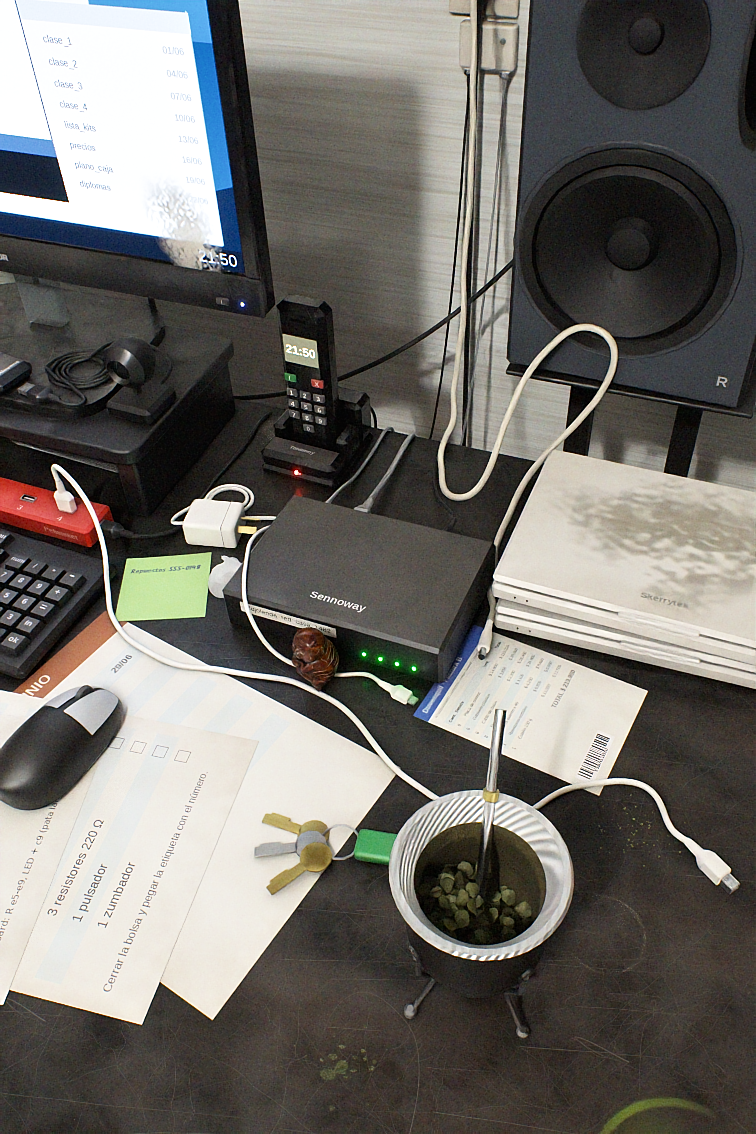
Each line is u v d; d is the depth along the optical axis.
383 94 1.123
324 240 1.282
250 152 0.724
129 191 0.778
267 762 0.712
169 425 0.889
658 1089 0.548
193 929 0.623
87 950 0.615
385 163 1.179
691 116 0.694
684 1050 0.562
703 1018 0.575
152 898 0.639
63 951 0.615
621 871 0.643
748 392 0.859
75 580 0.823
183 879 0.648
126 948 0.615
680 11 0.661
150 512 0.909
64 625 0.801
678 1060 0.559
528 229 0.796
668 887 0.634
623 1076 0.554
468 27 1.026
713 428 1.258
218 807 0.686
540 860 0.528
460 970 0.514
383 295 1.306
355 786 0.695
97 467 0.967
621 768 0.699
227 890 0.642
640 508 0.816
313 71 1.135
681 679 0.755
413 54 1.081
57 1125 0.545
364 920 0.624
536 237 0.802
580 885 0.637
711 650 0.728
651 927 0.615
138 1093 0.556
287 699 0.753
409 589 0.771
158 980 0.600
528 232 0.798
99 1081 0.561
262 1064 0.565
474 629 0.798
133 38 0.689
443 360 1.262
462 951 0.480
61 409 0.872
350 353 1.391
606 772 0.697
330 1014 0.583
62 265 0.852
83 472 0.962
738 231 0.733
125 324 0.973
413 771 0.703
